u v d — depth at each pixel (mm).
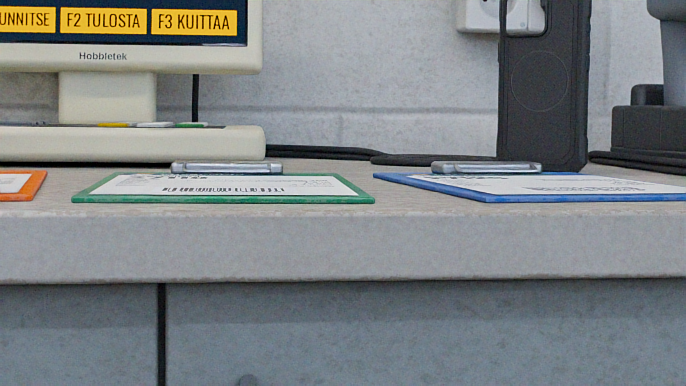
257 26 1097
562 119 953
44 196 670
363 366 646
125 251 591
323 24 1251
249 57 1094
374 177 879
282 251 603
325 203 639
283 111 1252
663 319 670
